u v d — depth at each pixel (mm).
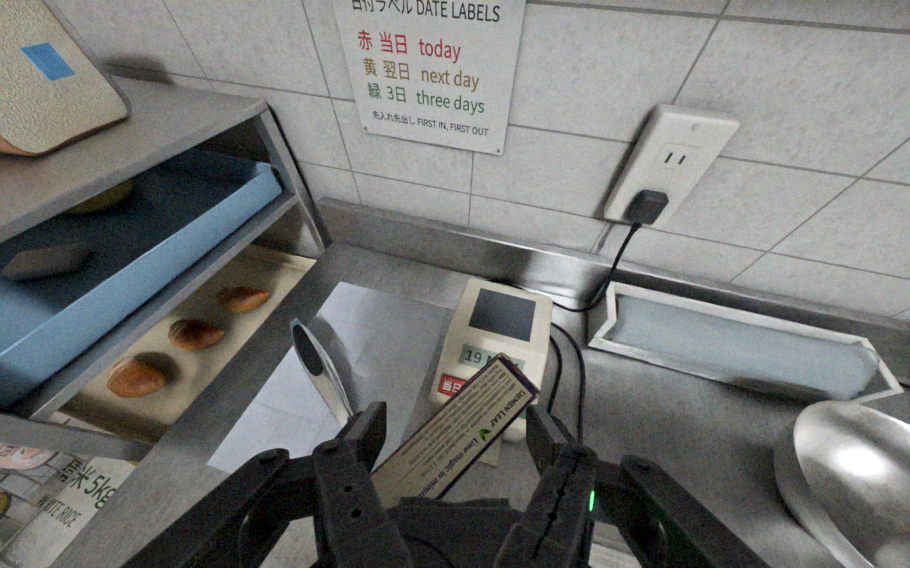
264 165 440
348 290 482
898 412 381
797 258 348
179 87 390
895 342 375
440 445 118
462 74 297
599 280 440
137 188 457
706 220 344
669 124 259
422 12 268
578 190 361
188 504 297
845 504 312
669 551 71
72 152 271
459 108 323
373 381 385
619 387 391
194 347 496
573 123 306
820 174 279
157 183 468
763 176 294
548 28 255
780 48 226
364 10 279
